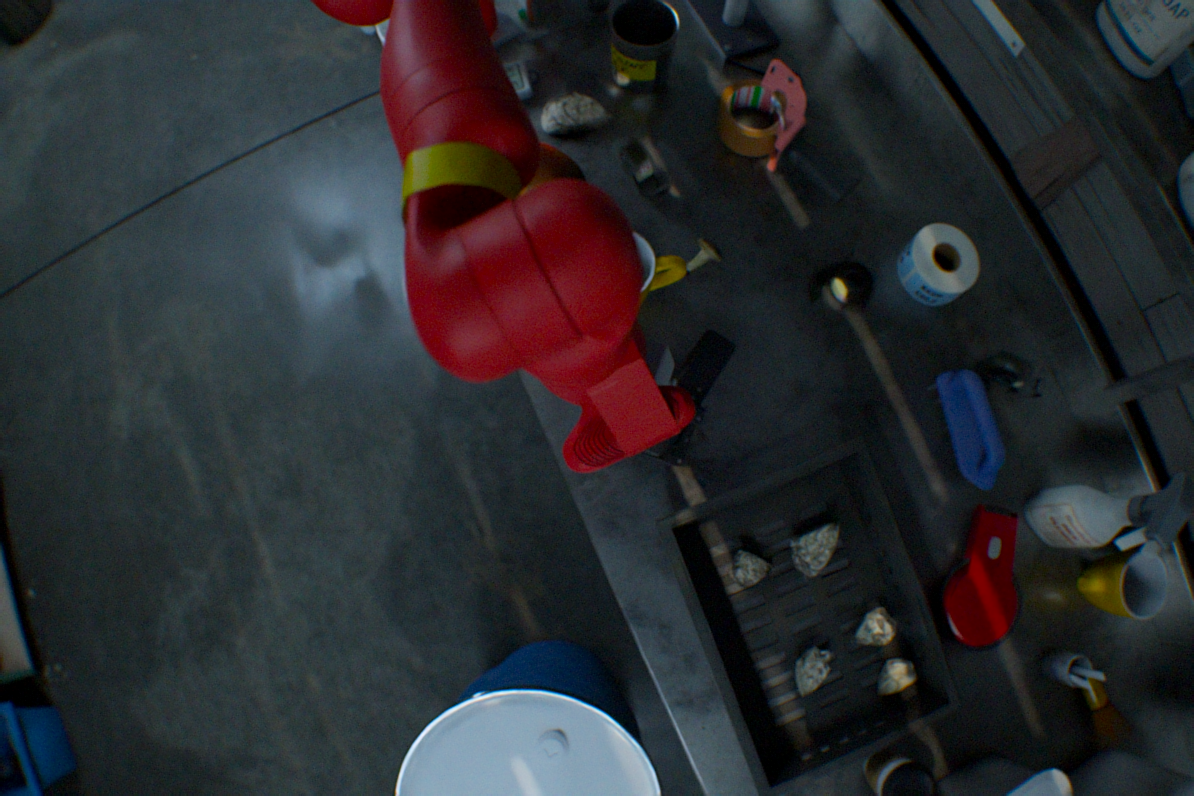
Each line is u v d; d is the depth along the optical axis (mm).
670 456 833
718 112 913
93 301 1880
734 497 776
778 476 778
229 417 1782
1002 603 767
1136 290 752
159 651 1653
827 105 955
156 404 1800
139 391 1810
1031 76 776
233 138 1972
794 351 880
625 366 407
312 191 1914
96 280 1895
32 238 1946
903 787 662
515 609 1652
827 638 803
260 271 1868
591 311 289
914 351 873
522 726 948
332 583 1680
